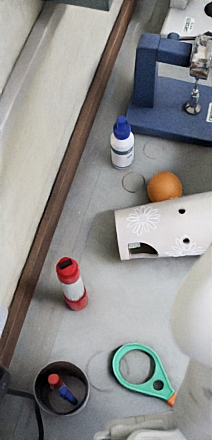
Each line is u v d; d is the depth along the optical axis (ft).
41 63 2.022
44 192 2.522
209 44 2.373
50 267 2.635
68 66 2.374
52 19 1.839
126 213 2.498
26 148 2.115
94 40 2.689
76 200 2.763
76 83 2.577
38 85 2.057
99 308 2.553
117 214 2.505
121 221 2.474
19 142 2.019
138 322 2.523
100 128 2.916
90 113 2.805
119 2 2.999
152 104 2.827
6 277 2.270
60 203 2.668
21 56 1.769
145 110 2.850
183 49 2.445
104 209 2.740
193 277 1.043
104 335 2.504
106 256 2.648
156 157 2.841
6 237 2.146
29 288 2.487
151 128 2.811
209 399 1.224
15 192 2.120
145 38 2.463
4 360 2.356
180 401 1.406
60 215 2.735
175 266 2.619
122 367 2.446
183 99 2.871
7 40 1.655
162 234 2.441
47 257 2.654
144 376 2.428
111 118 2.937
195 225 2.424
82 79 2.665
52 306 2.563
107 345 2.486
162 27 2.932
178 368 2.436
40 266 2.588
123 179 2.799
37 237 2.518
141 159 2.839
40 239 2.514
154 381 2.399
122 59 3.086
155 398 2.388
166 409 2.368
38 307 2.562
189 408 1.326
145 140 2.881
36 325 2.530
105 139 2.890
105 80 2.949
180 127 2.806
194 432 1.374
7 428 2.352
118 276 2.609
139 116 2.837
